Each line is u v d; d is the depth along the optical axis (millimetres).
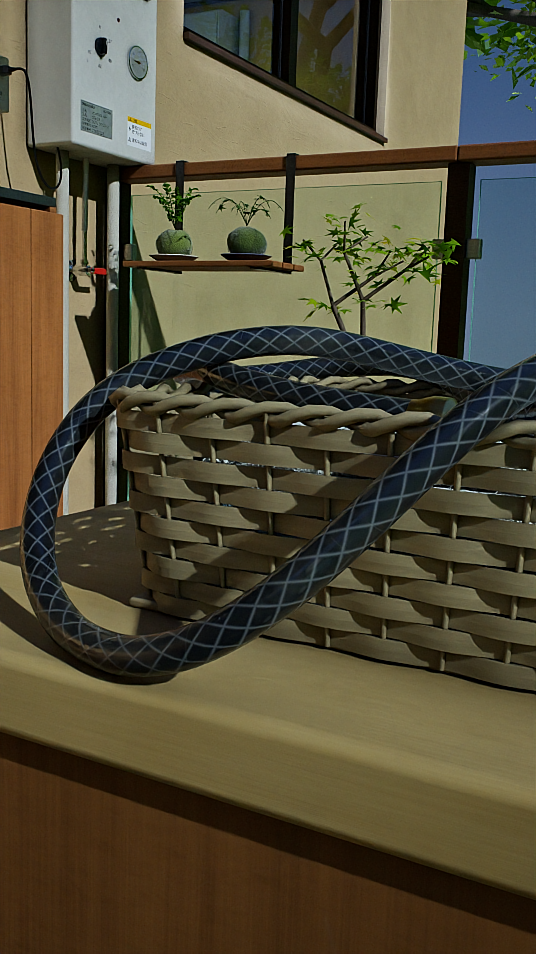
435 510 336
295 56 3462
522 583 326
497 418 310
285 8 3408
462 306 2095
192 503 390
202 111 2881
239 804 314
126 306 2561
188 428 381
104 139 2265
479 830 273
